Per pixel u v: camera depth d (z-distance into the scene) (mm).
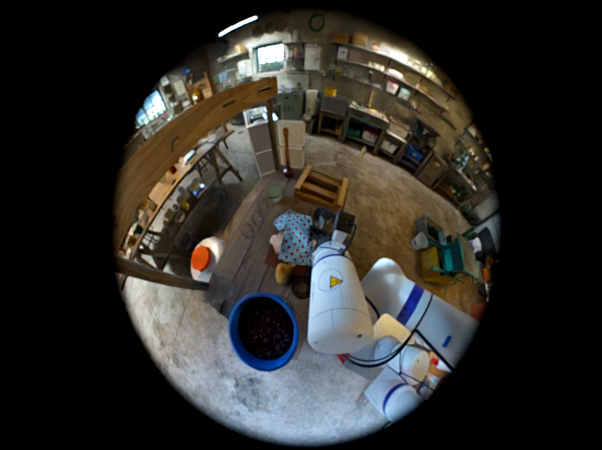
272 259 543
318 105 2388
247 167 1940
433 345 107
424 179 2074
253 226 615
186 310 896
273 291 484
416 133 1694
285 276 465
